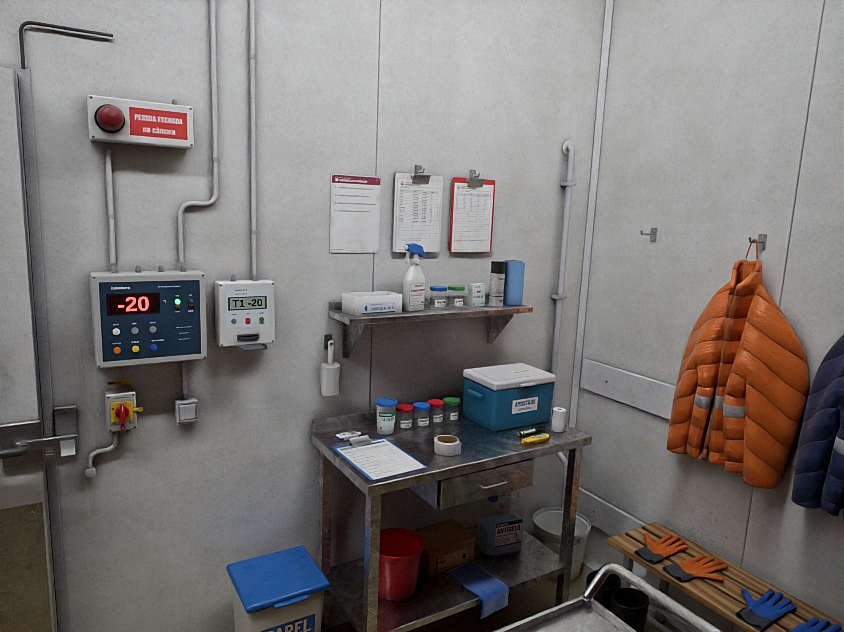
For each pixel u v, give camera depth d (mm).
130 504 2141
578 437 2518
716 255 2495
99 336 1902
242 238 2185
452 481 2204
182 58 1985
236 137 2114
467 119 2591
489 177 2702
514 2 2613
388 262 2511
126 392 2019
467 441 2425
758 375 2223
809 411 2135
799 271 2220
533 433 2543
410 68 2412
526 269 2906
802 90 2177
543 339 3043
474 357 2833
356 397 2542
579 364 3176
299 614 2171
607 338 3017
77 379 1986
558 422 2556
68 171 1874
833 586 2181
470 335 2799
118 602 2177
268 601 2085
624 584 2562
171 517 2224
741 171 2385
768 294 2251
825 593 2206
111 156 1927
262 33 2100
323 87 2244
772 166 2282
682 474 2692
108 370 2030
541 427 2567
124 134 1874
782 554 2331
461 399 2791
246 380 2283
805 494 2093
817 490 2075
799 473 2113
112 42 1876
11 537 1864
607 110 2937
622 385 2930
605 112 2948
